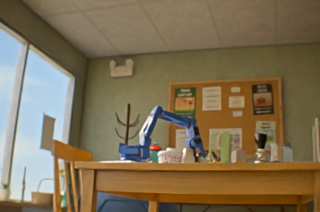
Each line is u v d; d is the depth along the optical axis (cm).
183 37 407.7
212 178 125.6
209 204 378.3
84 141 446.7
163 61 443.6
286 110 386.6
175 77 433.7
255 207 370.6
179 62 437.2
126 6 351.1
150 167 128.9
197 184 126.6
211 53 428.4
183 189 127.5
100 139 441.2
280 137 379.4
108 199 243.6
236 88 407.7
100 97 455.8
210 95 414.3
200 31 391.9
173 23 378.7
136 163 130.8
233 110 402.4
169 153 155.7
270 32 382.9
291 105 386.4
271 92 395.0
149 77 443.5
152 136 423.2
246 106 399.3
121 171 135.8
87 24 388.5
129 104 410.6
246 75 409.5
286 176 118.6
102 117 447.9
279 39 396.5
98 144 440.2
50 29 393.3
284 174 118.9
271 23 364.7
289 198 190.4
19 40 351.3
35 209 300.0
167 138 415.2
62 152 182.9
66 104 438.7
